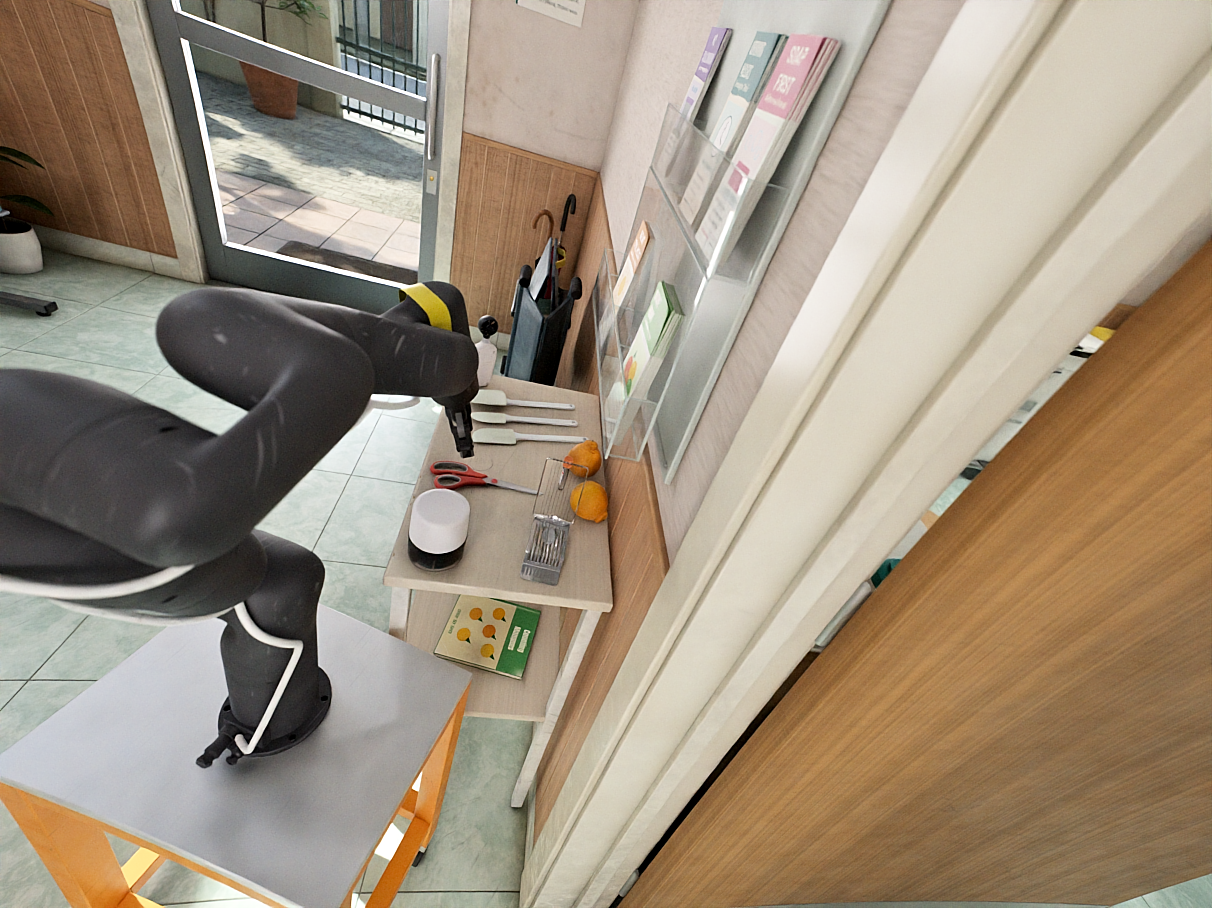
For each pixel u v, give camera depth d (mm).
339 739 775
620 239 1631
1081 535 499
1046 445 446
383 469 2134
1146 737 791
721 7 994
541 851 1114
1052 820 980
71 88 2362
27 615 1462
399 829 1286
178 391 2189
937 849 1031
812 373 445
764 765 739
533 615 1286
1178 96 331
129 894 980
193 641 830
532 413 1272
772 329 561
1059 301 392
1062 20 314
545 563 936
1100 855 1118
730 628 632
